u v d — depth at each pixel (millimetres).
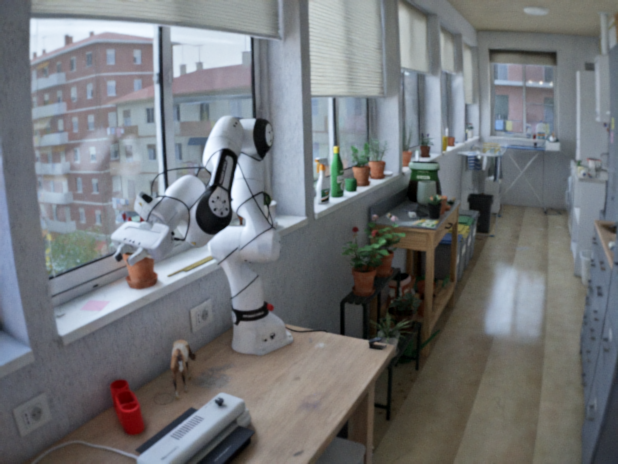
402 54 3943
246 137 1559
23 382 1040
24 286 1047
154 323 1491
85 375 1235
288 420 1273
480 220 5943
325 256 2593
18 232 1025
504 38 7009
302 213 2361
